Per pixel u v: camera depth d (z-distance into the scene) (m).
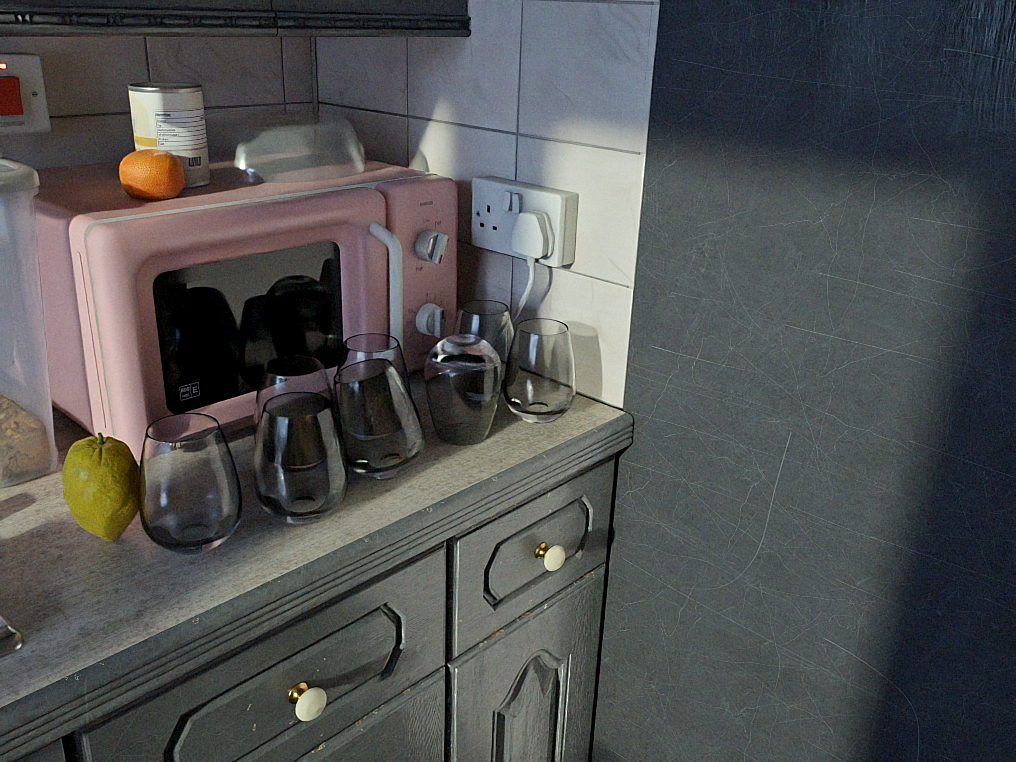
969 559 0.881
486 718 1.094
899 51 0.804
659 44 0.962
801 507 0.992
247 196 0.971
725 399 1.022
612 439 1.092
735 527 1.058
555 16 1.041
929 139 0.806
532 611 1.111
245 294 0.972
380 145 1.303
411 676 0.963
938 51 0.783
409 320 1.135
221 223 0.905
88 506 0.774
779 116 0.894
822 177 0.881
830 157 0.870
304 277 1.021
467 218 1.222
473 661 1.039
